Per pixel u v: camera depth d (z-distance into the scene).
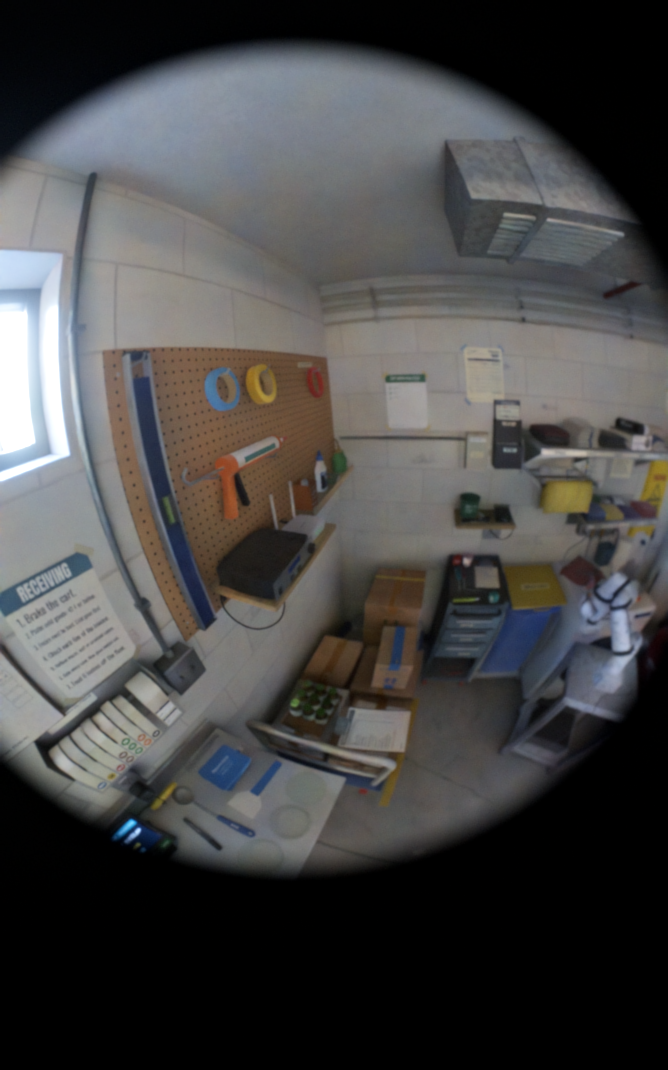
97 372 0.411
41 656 0.248
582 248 0.255
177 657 0.513
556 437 0.861
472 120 0.156
